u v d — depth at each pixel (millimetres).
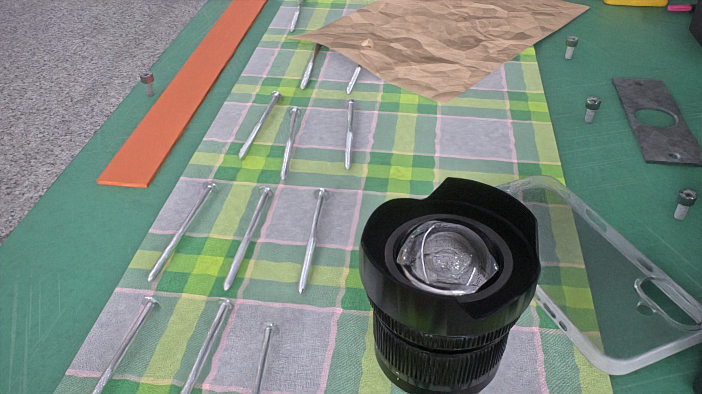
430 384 286
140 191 445
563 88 562
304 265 372
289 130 488
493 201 297
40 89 2187
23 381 320
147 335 339
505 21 669
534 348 330
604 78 576
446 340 258
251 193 437
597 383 313
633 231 409
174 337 337
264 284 368
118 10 2754
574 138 497
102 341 336
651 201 433
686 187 446
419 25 662
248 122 512
